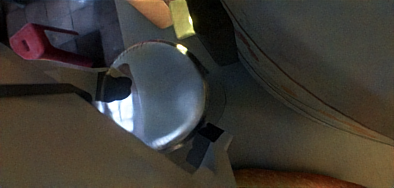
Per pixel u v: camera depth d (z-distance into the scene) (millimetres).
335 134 189
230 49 136
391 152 178
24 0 1399
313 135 193
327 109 81
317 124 193
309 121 195
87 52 1250
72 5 1295
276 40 60
